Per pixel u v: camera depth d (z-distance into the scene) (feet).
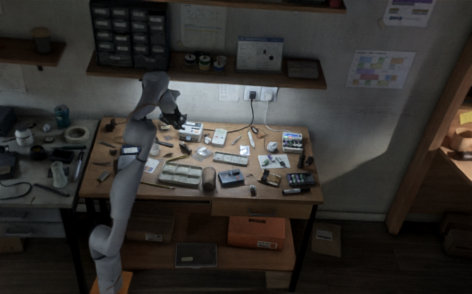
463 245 9.533
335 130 8.643
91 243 5.696
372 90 8.098
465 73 7.520
